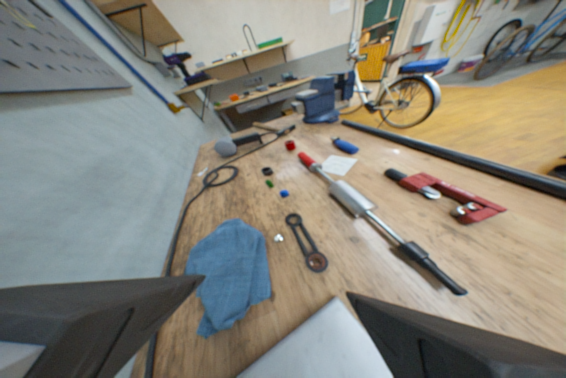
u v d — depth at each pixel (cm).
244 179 39.4
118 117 35.6
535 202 18.8
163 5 133.0
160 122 52.2
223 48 167.6
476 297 14.0
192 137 71.4
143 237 25.1
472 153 125.4
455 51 264.8
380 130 38.4
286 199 29.9
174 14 138.8
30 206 16.3
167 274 23.0
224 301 16.9
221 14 147.6
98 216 21.2
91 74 33.7
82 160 23.4
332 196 27.6
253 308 17.4
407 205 22.7
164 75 85.5
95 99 32.5
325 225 23.4
